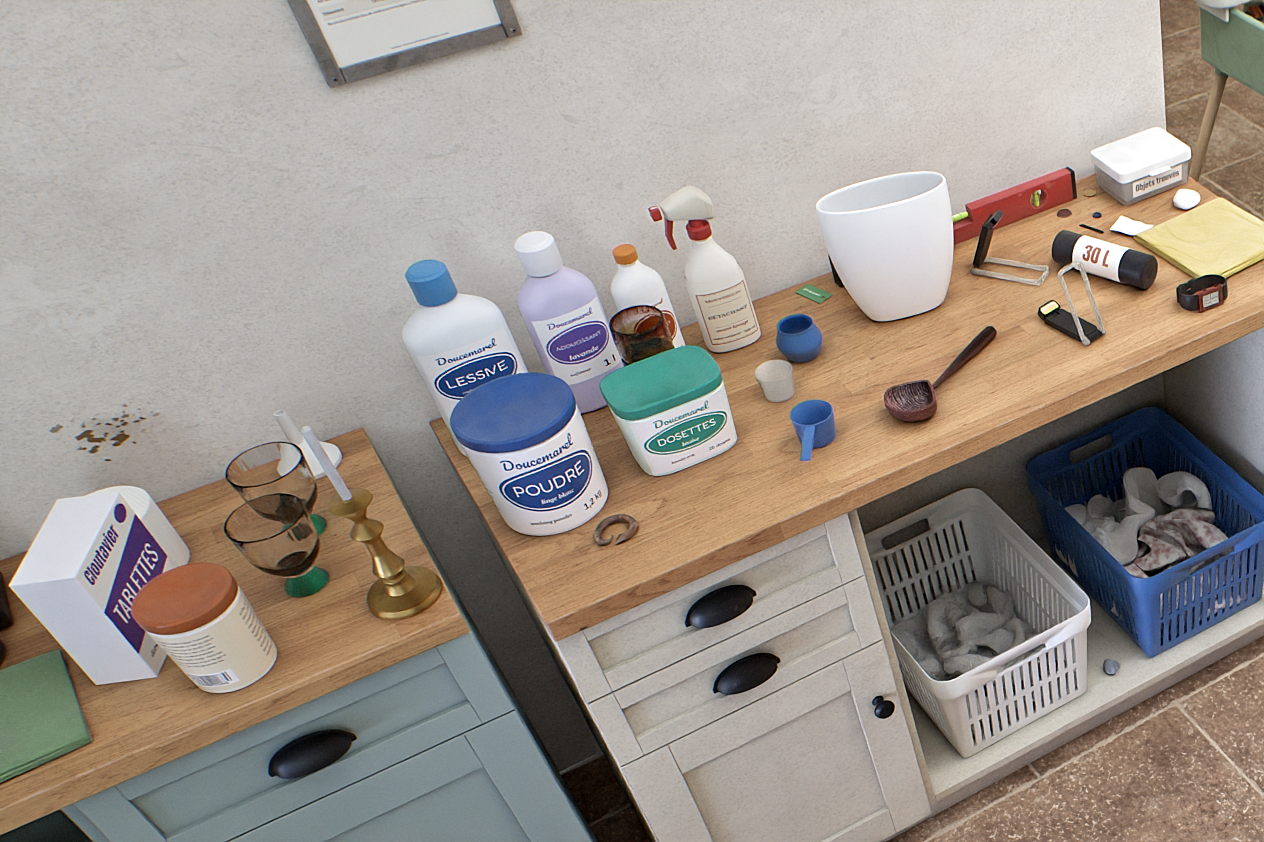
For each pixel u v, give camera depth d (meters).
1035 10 2.362
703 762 2.195
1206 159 4.351
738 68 2.134
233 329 1.942
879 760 2.428
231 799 1.835
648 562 1.937
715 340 2.236
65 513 1.726
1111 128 2.587
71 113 1.704
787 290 2.370
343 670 1.790
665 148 2.140
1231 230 2.447
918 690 2.672
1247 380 2.711
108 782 1.698
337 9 1.794
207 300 1.903
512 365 2.036
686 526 1.984
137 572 1.764
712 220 2.248
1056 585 2.686
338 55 1.823
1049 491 2.995
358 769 1.909
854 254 2.189
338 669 1.785
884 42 2.243
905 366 2.221
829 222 2.157
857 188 2.207
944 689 2.480
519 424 1.880
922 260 2.236
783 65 2.171
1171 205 2.522
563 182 2.082
